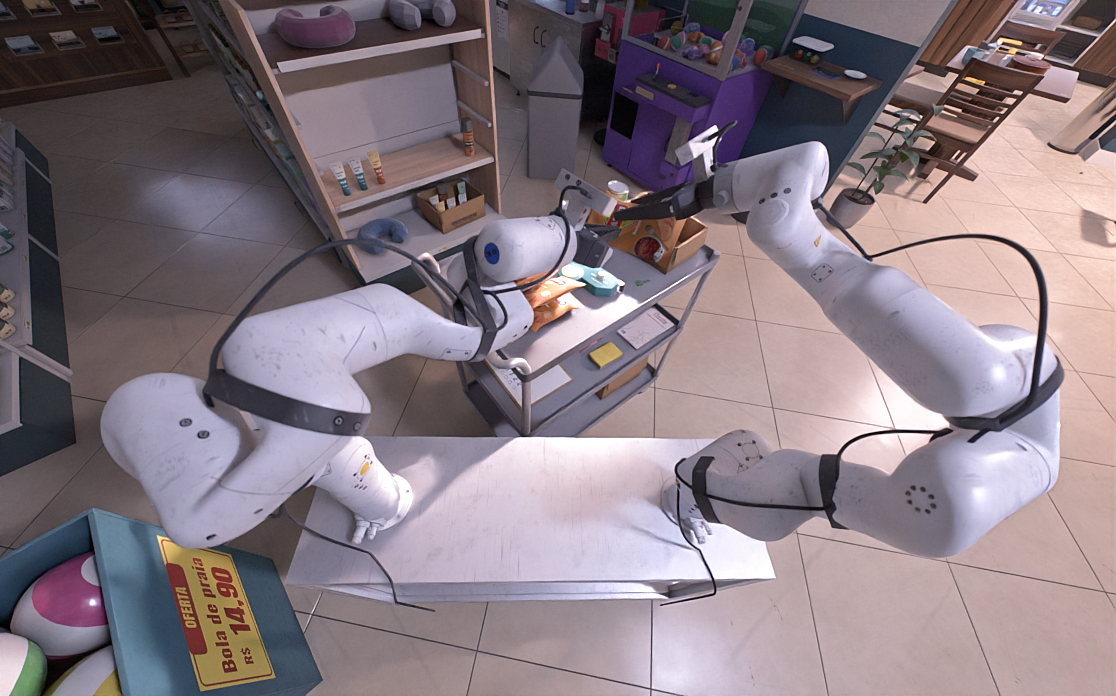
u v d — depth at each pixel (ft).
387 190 6.004
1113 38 15.921
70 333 6.561
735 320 7.503
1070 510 5.606
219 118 11.225
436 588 4.238
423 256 3.561
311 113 5.656
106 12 10.895
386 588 3.971
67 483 5.156
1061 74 9.643
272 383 1.034
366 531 2.711
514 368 3.155
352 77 5.676
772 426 6.175
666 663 4.340
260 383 1.035
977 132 9.625
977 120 9.013
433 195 7.433
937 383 1.221
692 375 6.684
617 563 2.670
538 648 4.363
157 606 2.762
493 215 7.698
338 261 7.929
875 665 4.423
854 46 7.101
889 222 9.762
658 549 2.736
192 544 1.044
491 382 4.467
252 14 4.658
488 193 7.654
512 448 3.124
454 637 4.384
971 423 1.287
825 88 6.768
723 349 7.060
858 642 4.544
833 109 7.776
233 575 3.809
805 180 1.607
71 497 5.050
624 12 8.910
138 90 12.022
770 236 1.625
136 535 2.994
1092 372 7.170
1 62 10.450
